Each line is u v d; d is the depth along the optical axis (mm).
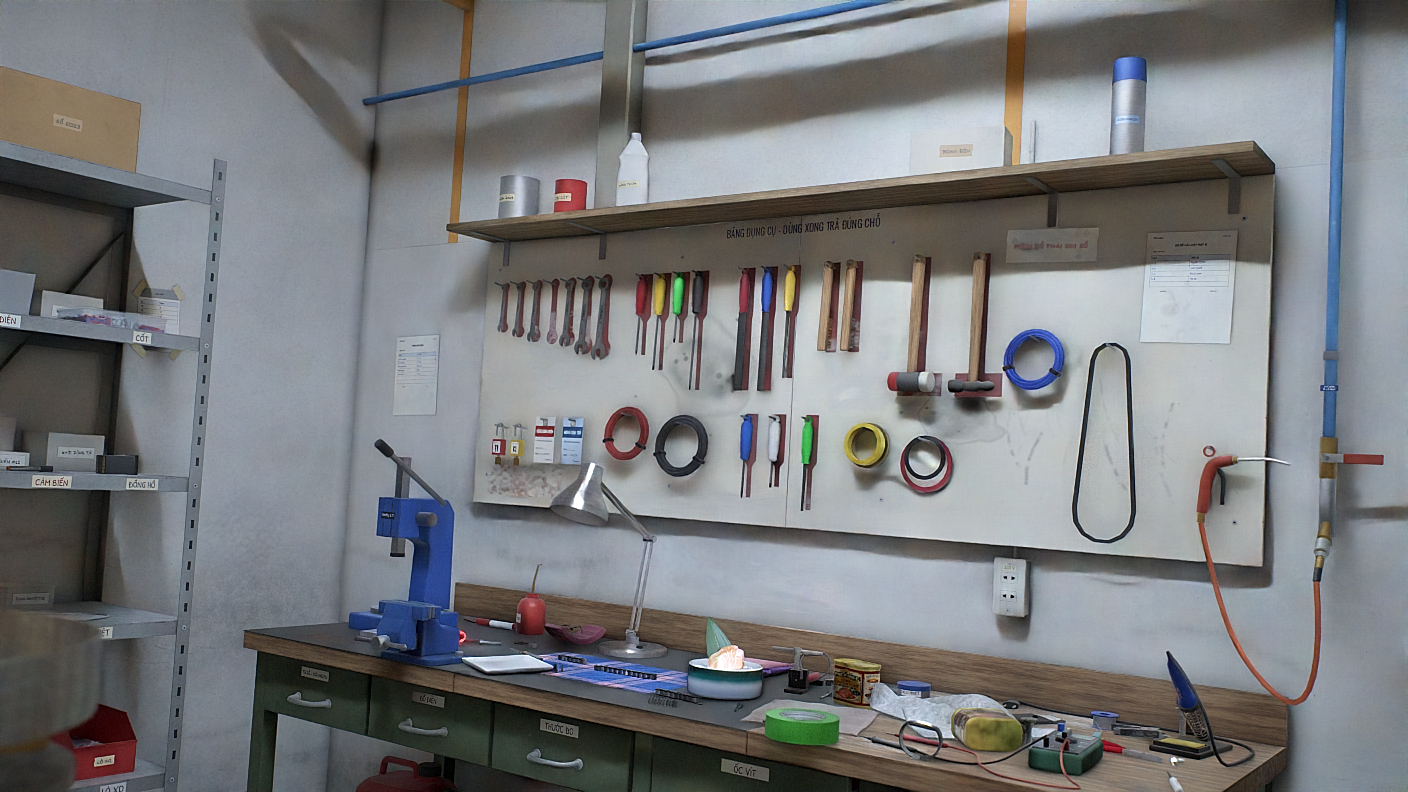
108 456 2922
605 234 3354
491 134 3691
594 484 2853
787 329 2966
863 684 2422
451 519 3302
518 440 3431
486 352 3587
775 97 3109
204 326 3032
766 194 2855
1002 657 2633
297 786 3804
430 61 3879
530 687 2470
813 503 2915
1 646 1015
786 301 2966
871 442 2840
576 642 3098
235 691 3625
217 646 3576
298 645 2904
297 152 3775
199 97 3510
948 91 2832
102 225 3289
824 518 2895
